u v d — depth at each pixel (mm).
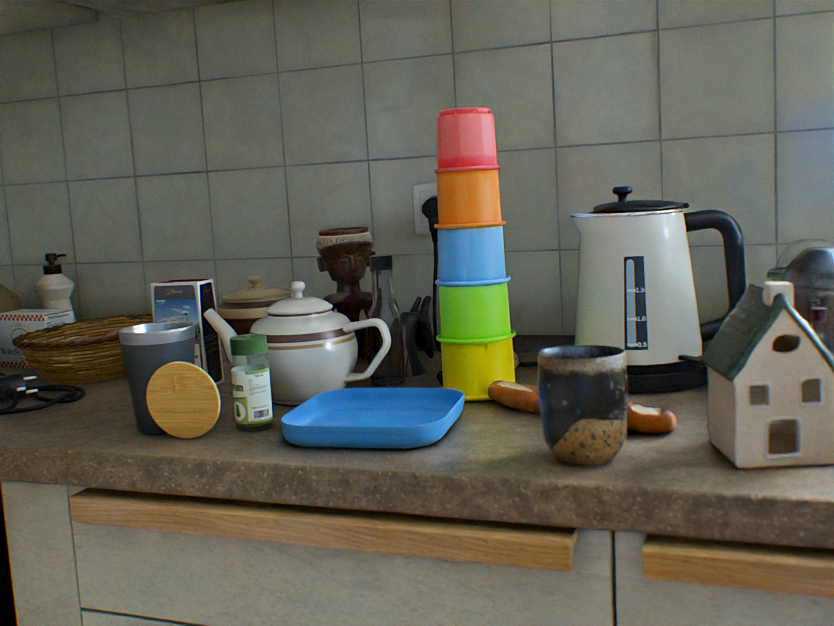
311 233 1560
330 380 1155
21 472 1050
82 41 1675
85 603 1069
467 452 928
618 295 1134
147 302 1702
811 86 1256
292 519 915
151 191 1665
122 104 1662
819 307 923
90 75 1679
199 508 956
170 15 1602
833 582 739
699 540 796
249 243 1607
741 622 799
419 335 1332
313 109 1528
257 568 975
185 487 970
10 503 1093
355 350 1184
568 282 1413
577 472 846
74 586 1074
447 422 980
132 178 1676
